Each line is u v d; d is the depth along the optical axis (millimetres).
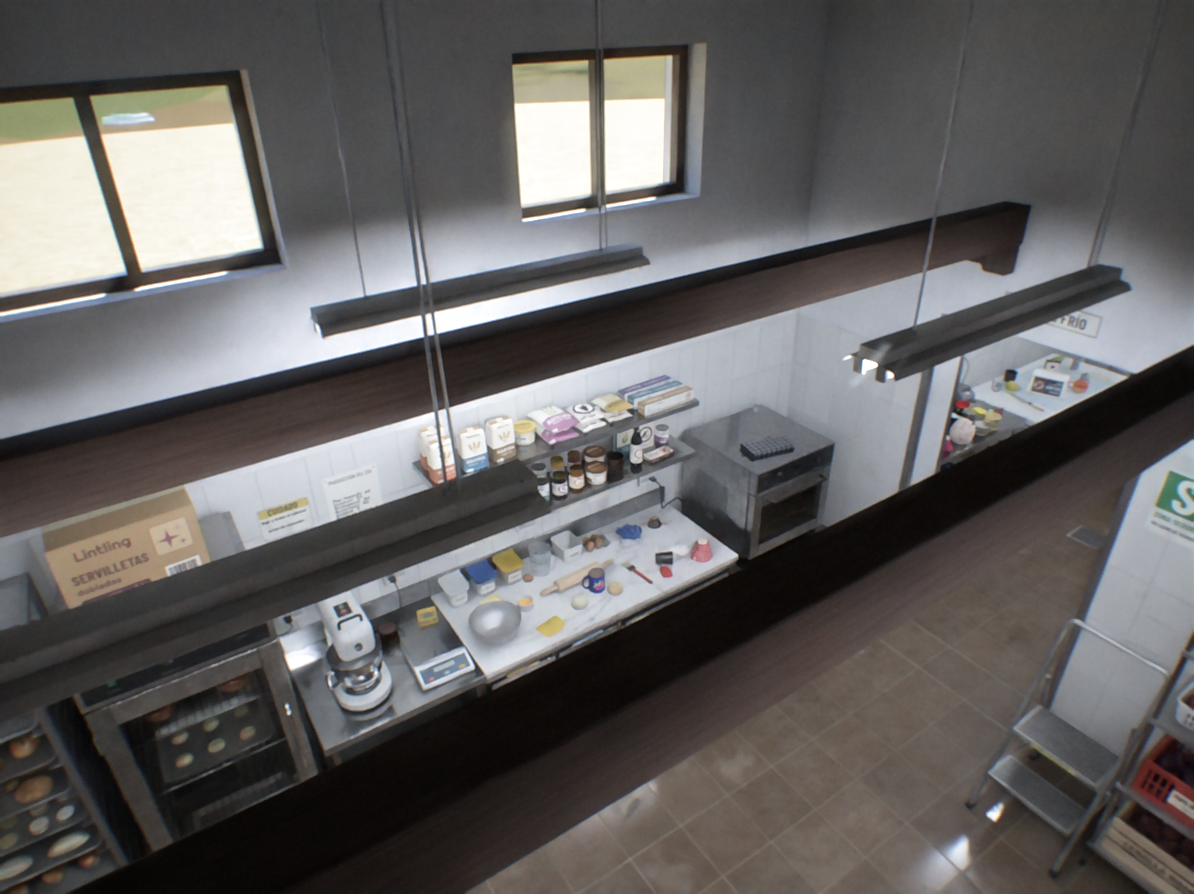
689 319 2367
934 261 2959
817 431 4628
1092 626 3475
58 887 2655
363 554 1306
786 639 1061
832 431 4522
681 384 3948
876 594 1158
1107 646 3439
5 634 1096
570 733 884
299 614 3405
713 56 3467
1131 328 2993
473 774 839
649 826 3623
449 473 3290
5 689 1053
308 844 769
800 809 3674
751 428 4285
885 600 1184
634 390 3901
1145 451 1595
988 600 4934
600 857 3493
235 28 2431
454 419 3479
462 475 3329
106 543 2406
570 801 929
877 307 4004
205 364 2794
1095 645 3487
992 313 2144
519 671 3438
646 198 3725
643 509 4392
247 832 782
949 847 3473
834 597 1089
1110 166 2892
